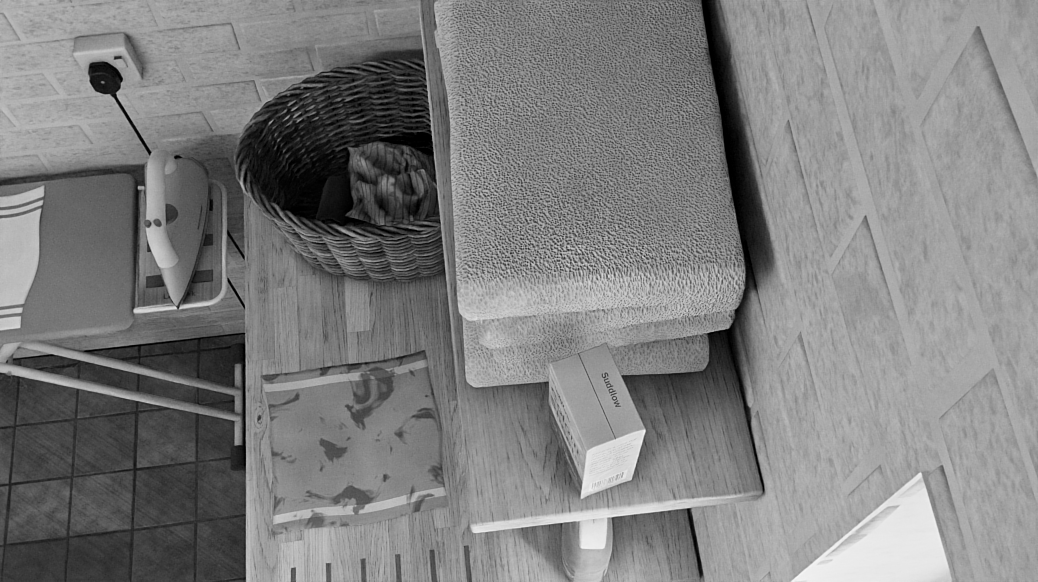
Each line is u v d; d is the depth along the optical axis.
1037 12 0.361
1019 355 0.397
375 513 1.688
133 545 2.600
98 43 1.722
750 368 0.813
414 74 1.803
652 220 0.698
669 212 0.701
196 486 2.658
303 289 1.858
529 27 0.760
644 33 0.762
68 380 2.358
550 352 0.780
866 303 0.550
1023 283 0.388
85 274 1.908
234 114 1.958
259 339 1.820
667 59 0.754
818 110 0.591
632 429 0.696
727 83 0.784
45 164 2.041
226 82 1.877
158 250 1.809
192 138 2.014
